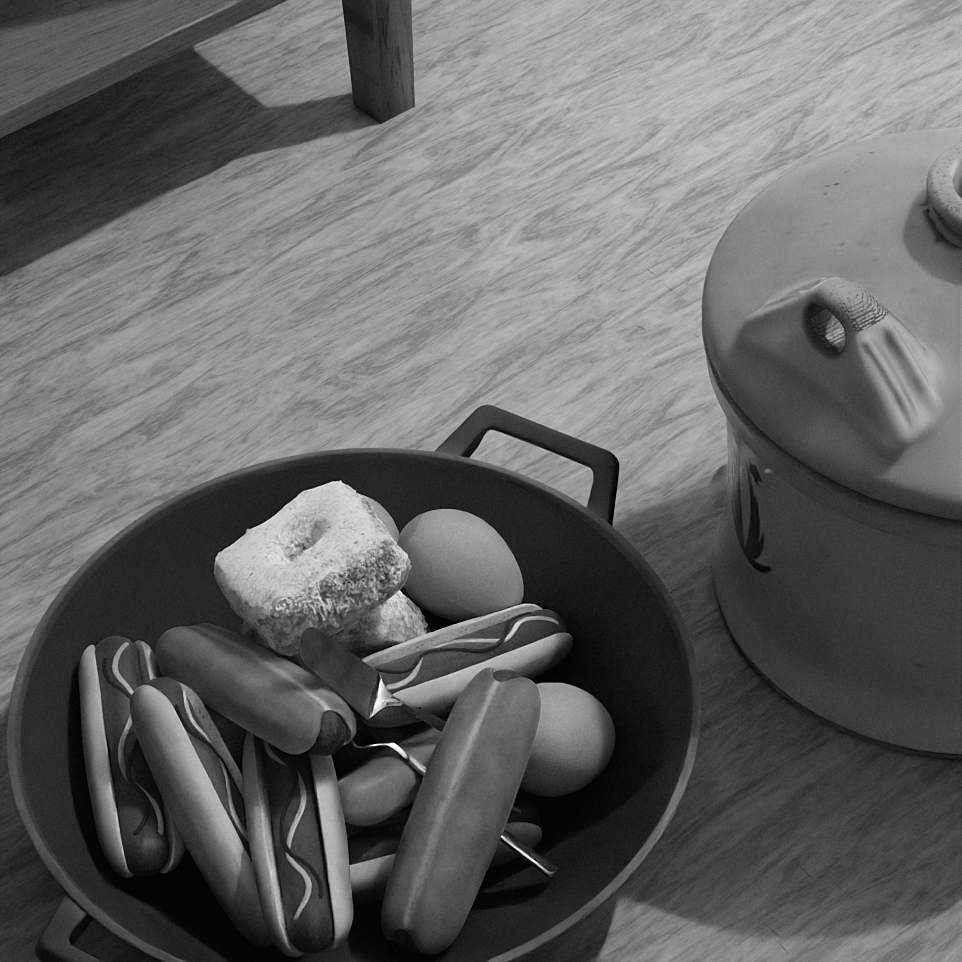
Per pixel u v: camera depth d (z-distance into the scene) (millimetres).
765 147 1637
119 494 1419
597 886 1123
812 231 1188
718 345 1176
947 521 1108
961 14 1740
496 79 1703
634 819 1165
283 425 1457
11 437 1457
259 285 1551
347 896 1103
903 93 1675
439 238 1579
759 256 1198
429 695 1195
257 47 1739
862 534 1154
